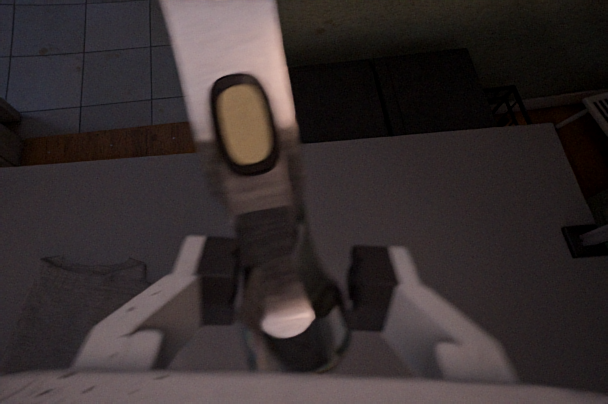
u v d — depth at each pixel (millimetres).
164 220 772
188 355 681
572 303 732
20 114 1784
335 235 769
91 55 1920
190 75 81
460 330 88
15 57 1900
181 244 755
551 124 878
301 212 93
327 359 97
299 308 95
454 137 860
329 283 103
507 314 721
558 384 681
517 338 706
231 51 80
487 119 1227
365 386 67
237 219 87
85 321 685
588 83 1749
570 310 727
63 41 1946
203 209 783
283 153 83
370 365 682
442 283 739
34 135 1746
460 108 1235
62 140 1734
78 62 1902
